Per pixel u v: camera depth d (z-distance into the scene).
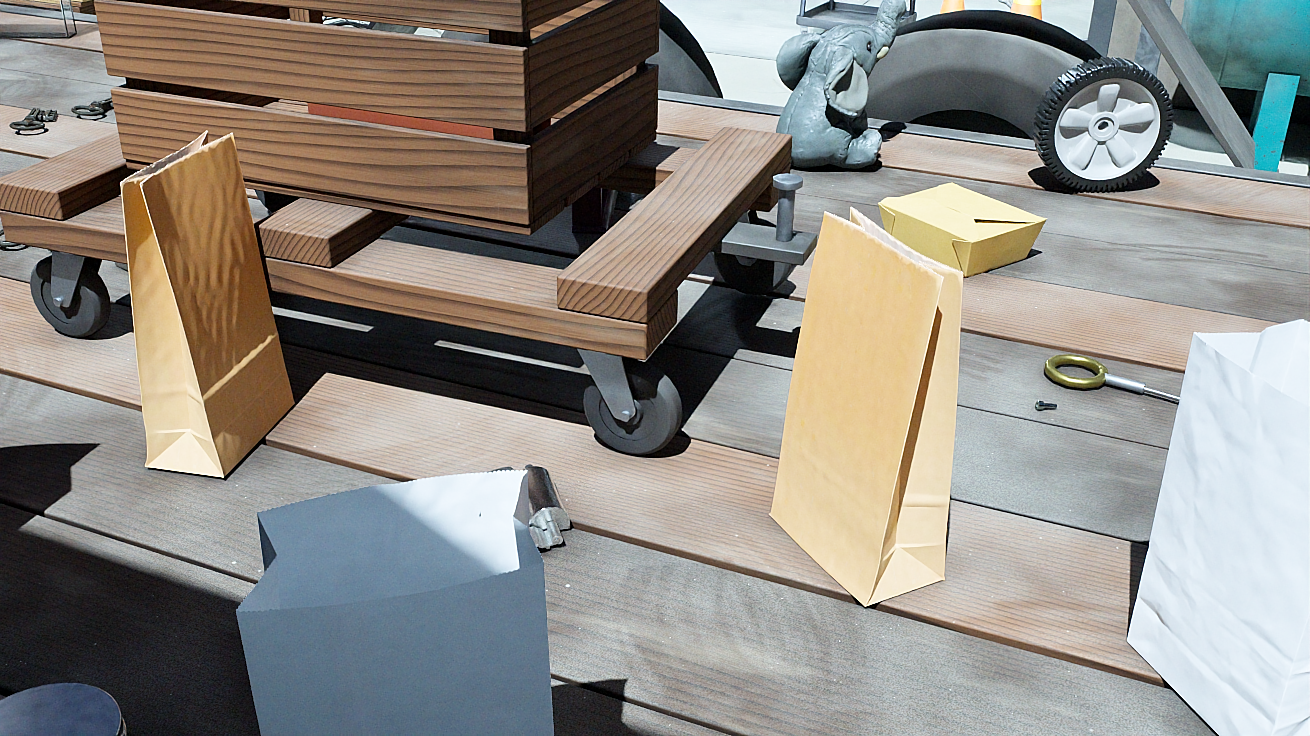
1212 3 3.468
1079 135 1.959
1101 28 4.210
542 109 1.225
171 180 1.137
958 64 2.234
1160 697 0.977
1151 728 0.947
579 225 1.807
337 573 0.725
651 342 1.180
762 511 1.188
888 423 1.009
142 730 0.926
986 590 1.087
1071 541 1.153
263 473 1.238
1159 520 0.967
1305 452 0.817
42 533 1.141
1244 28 3.442
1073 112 1.928
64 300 1.451
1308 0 3.354
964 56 2.228
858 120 2.049
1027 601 1.074
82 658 0.994
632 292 1.147
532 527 1.140
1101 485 1.239
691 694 0.971
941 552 1.081
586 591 1.082
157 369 1.192
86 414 1.333
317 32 1.237
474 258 1.288
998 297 1.627
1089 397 1.401
